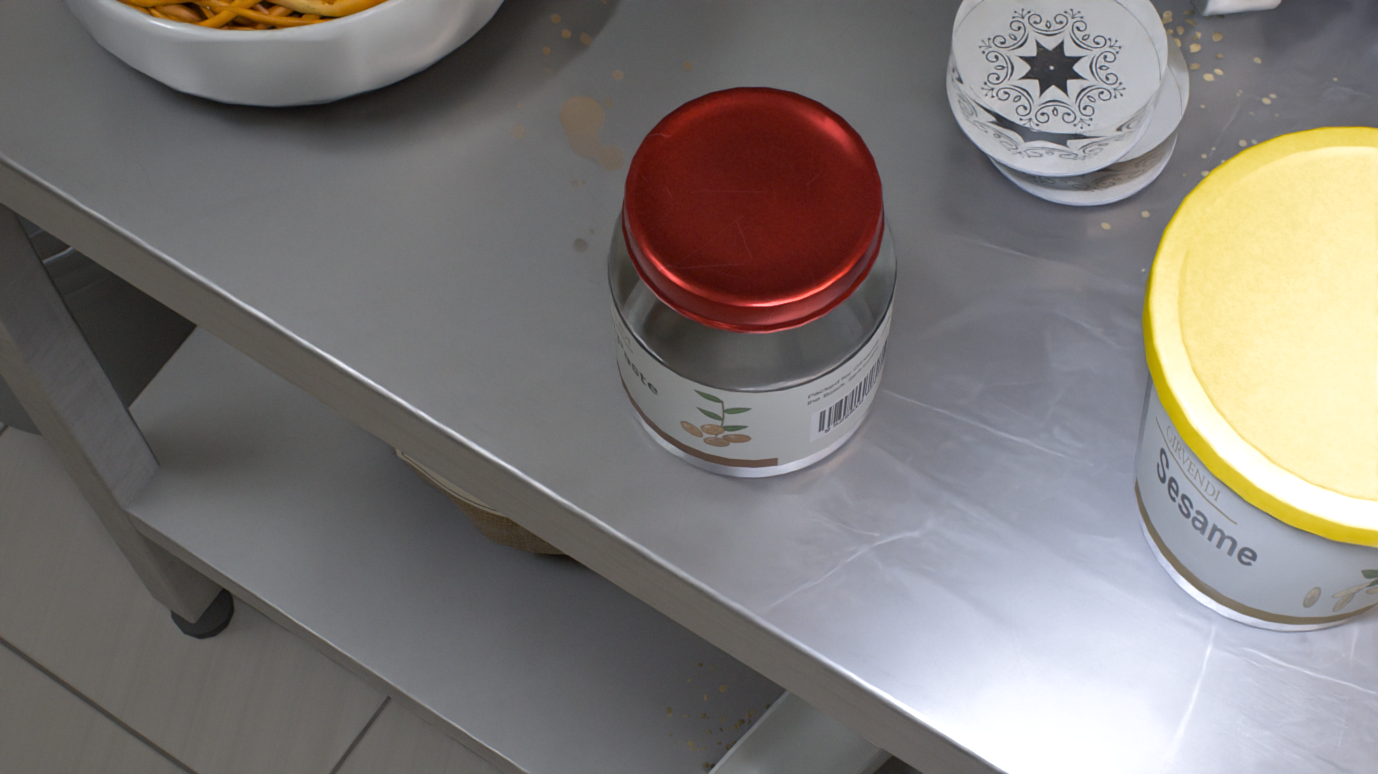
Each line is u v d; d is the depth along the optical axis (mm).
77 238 597
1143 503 517
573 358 554
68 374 1043
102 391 1080
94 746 1335
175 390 1198
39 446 1426
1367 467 437
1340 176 467
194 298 577
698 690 1120
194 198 576
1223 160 579
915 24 599
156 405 1193
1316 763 506
